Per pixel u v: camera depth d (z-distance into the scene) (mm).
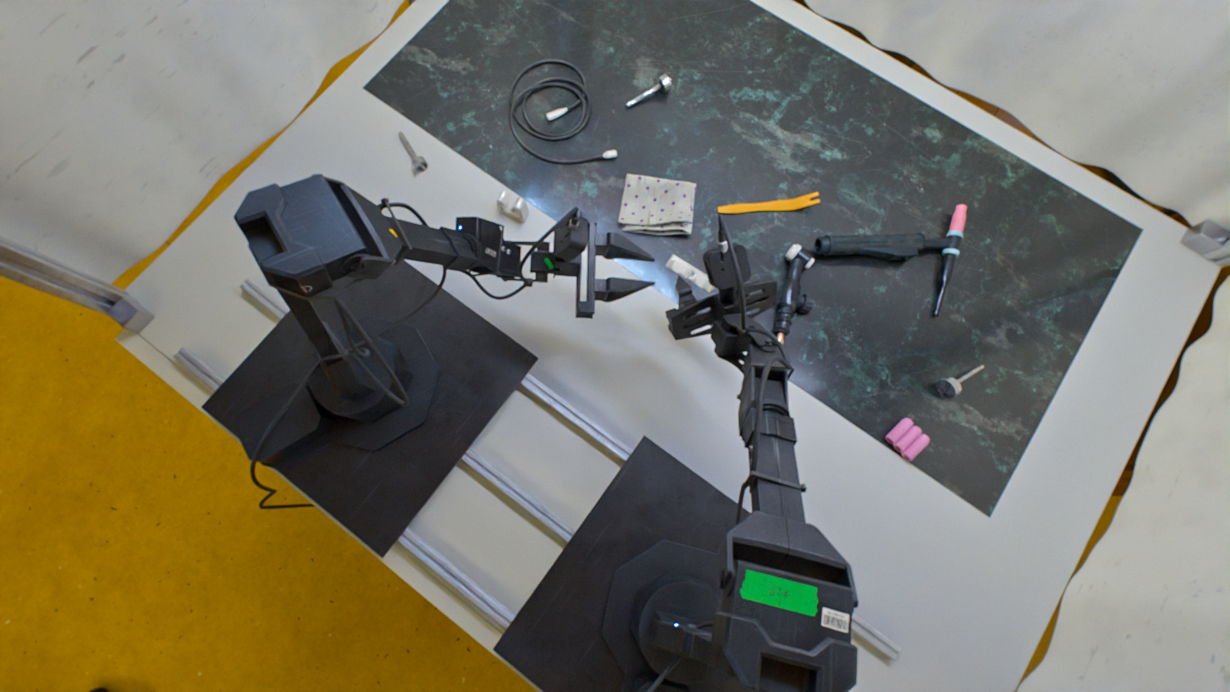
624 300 954
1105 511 1594
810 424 906
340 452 860
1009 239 988
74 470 1588
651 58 1072
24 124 705
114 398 1639
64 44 696
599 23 1091
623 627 796
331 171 1007
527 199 996
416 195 997
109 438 1611
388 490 847
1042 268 976
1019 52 956
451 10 1094
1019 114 1043
